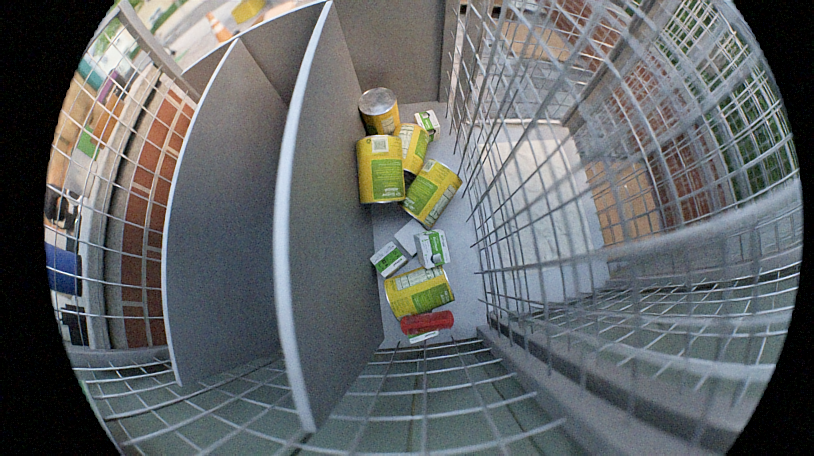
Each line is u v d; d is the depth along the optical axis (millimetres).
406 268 430
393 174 339
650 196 808
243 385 220
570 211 572
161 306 223
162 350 167
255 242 313
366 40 326
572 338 306
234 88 246
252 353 245
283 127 419
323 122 223
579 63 1145
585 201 585
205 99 188
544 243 553
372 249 418
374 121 414
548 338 163
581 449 84
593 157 95
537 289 531
